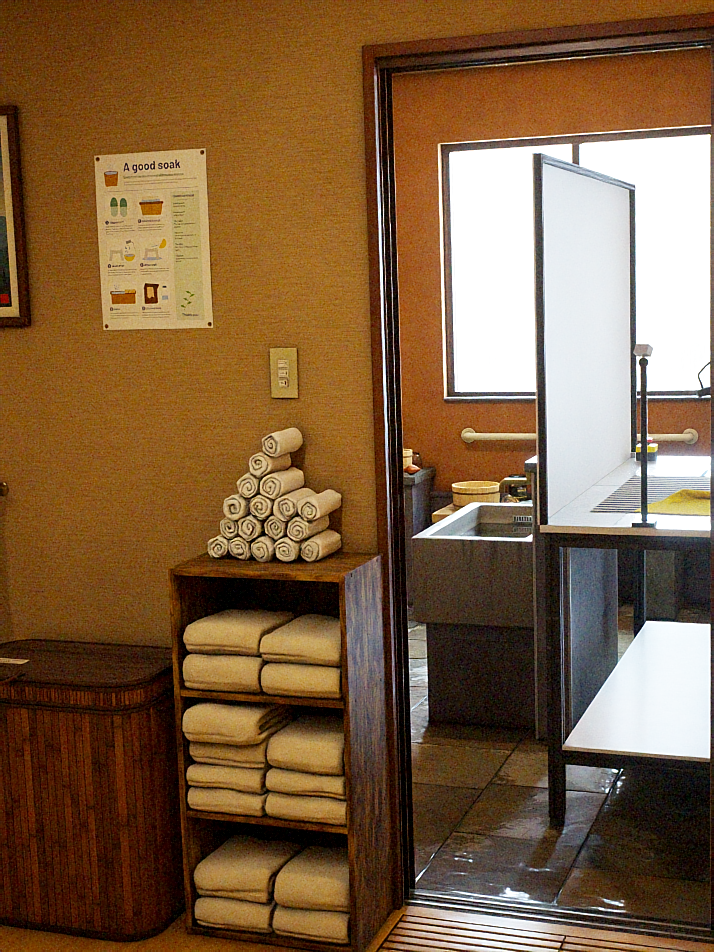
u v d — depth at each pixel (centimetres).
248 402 340.9
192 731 324.2
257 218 333.4
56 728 330.6
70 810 332.4
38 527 366.4
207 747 328.3
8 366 362.7
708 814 400.1
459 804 413.8
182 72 334.7
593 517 392.9
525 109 655.6
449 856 376.4
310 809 318.9
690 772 379.9
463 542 475.7
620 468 492.0
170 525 353.0
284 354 335.1
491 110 661.1
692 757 379.1
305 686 314.2
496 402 680.1
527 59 316.9
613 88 640.7
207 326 341.7
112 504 357.9
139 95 339.4
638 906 342.8
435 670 490.0
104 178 345.6
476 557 474.8
